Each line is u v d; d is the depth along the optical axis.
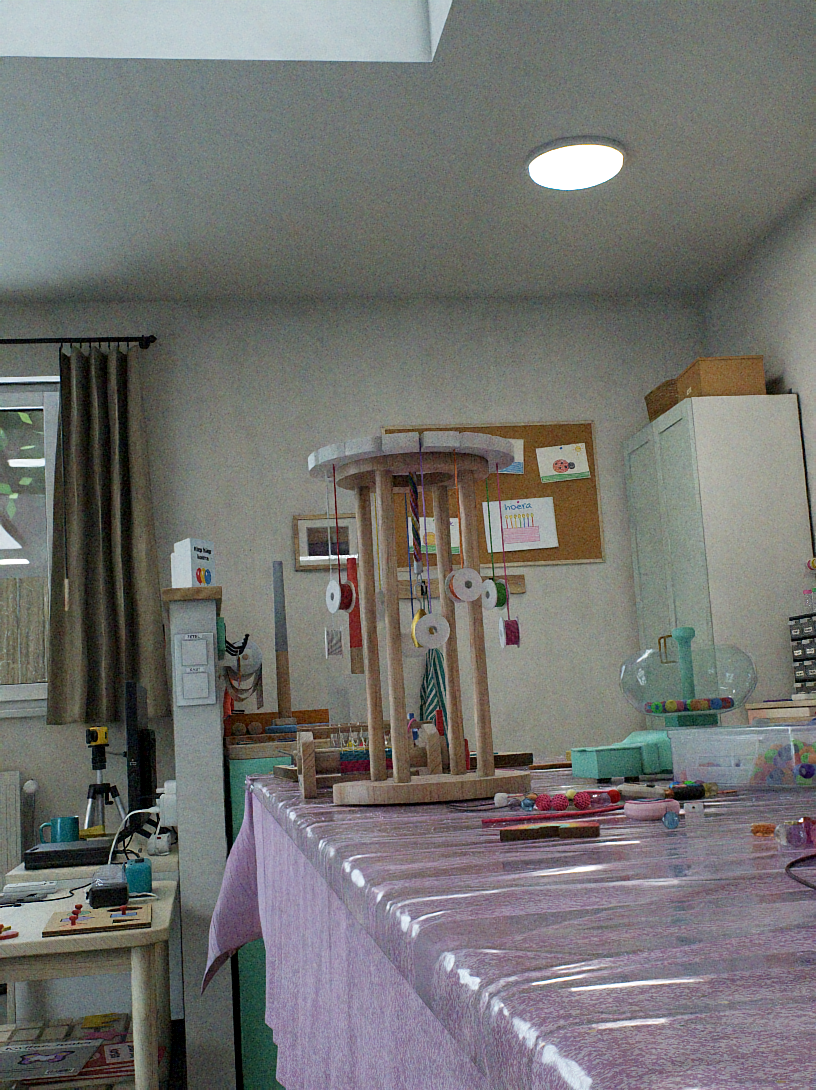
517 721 5.478
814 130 4.253
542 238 5.057
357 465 0.955
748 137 4.273
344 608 0.951
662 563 5.222
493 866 0.500
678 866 0.464
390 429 5.560
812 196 4.808
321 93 3.794
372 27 3.642
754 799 0.759
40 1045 2.809
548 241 5.093
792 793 0.789
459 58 3.644
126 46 3.534
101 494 5.239
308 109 3.887
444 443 0.925
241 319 5.542
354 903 0.519
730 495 4.868
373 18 3.646
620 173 4.493
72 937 2.486
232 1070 2.853
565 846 0.558
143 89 3.707
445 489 1.028
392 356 5.613
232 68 3.621
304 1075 0.737
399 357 5.617
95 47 3.521
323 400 5.545
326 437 5.525
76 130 3.929
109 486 5.325
